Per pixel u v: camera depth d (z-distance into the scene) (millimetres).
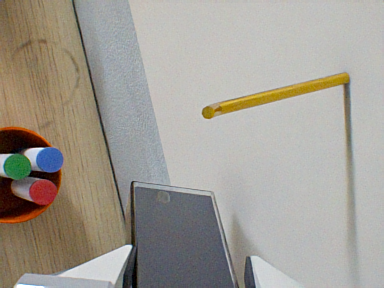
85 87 599
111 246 607
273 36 284
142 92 497
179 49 373
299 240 305
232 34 316
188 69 369
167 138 422
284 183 305
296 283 243
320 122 268
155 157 505
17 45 575
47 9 586
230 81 328
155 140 496
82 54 599
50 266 585
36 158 449
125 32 499
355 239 266
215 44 333
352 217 264
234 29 313
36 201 443
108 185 607
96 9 547
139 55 484
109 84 563
